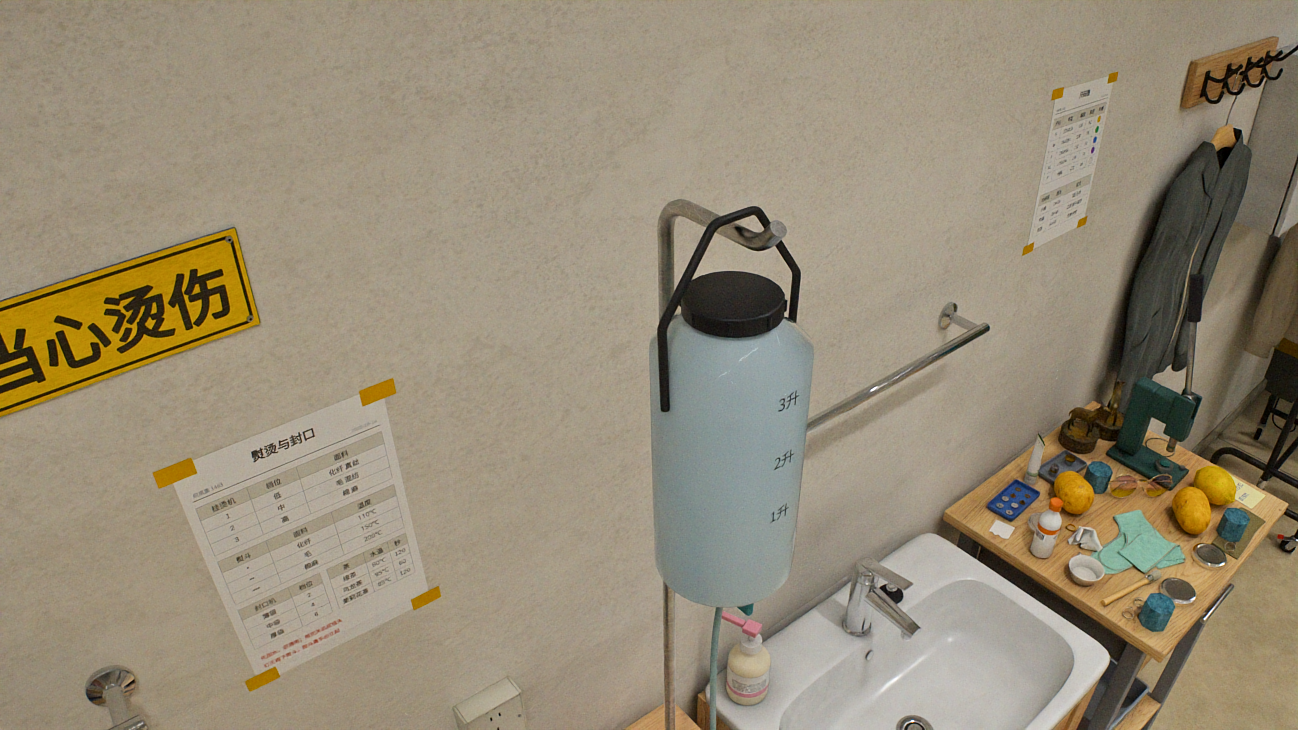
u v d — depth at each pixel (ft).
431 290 2.787
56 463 2.245
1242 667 7.898
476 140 2.657
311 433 2.726
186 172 2.162
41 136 1.907
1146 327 6.542
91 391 2.232
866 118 3.735
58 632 2.439
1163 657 4.785
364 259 2.595
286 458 2.706
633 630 4.292
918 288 4.569
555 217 2.965
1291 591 8.659
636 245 3.242
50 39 1.835
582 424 3.465
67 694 2.536
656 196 3.200
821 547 5.113
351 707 3.336
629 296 3.330
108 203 2.069
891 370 4.747
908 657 5.381
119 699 2.550
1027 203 4.938
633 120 2.989
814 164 3.654
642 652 4.427
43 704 2.497
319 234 2.471
